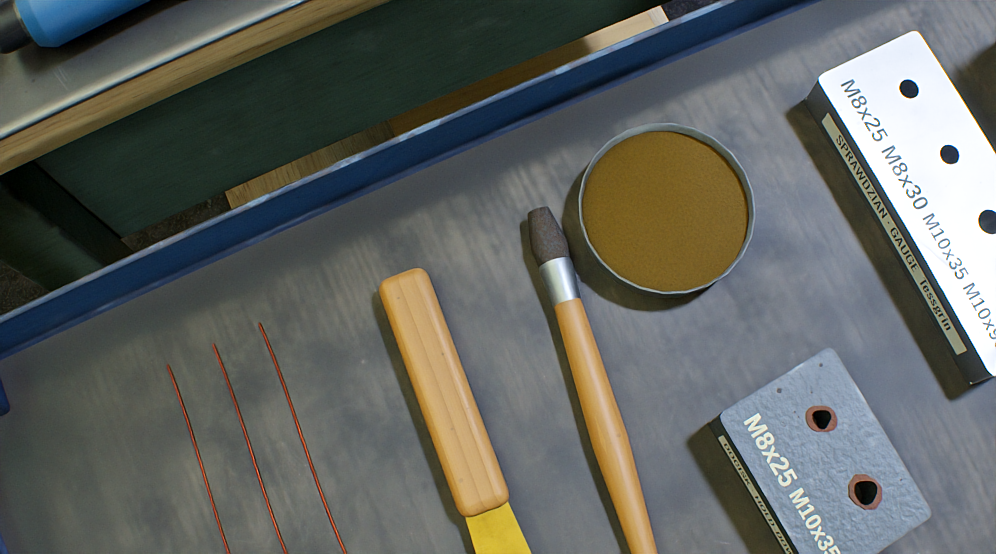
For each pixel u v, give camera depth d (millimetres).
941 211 448
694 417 454
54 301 439
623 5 819
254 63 660
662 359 460
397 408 456
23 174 607
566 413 455
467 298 467
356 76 738
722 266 459
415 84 791
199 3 455
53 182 668
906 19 499
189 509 446
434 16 707
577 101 490
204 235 448
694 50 496
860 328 463
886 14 499
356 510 446
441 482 449
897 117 459
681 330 463
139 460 451
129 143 679
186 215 1324
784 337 462
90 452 452
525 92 460
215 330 465
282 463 451
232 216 443
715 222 463
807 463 423
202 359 462
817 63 493
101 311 469
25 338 461
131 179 726
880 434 425
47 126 456
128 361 462
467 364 461
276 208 456
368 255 473
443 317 455
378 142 1132
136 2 438
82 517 446
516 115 480
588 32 838
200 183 782
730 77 492
